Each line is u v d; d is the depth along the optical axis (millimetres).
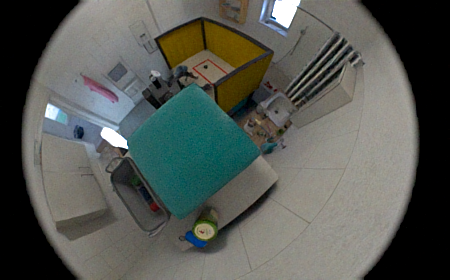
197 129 350
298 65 1575
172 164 332
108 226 680
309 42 1058
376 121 158
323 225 163
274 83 2317
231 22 1790
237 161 338
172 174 327
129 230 899
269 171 475
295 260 136
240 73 924
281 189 469
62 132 1446
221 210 447
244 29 1766
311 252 125
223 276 203
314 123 742
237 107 2388
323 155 384
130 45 1212
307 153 525
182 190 318
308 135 687
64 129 1564
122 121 2377
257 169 477
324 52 688
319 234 151
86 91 1098
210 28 1281
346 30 398
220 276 207
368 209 77
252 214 467
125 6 514
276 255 188
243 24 1660
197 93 378
